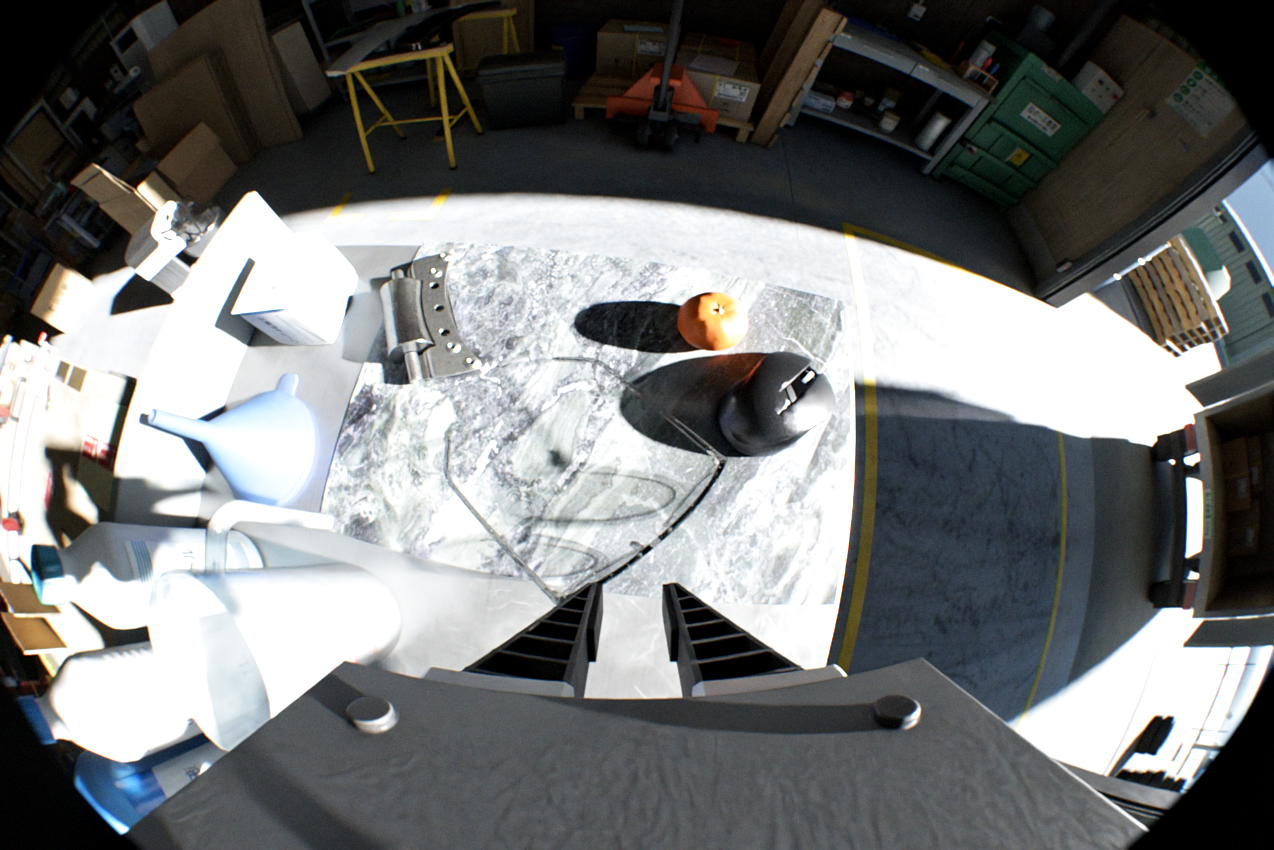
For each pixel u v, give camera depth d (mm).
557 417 284
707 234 1408
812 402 269
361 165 1462
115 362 1035
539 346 300
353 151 1503
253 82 1016
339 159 1482
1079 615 1025
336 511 249
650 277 326
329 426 268
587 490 271
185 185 1125
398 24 892
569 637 88
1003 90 959
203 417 236
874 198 1612
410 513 255
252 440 215
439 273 305
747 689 55
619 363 300
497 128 1553
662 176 1500
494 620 239
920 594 1057
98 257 1242
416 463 266
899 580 1070
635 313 314
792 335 320
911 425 1237
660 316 315
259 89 1085
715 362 307
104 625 172
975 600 1053
